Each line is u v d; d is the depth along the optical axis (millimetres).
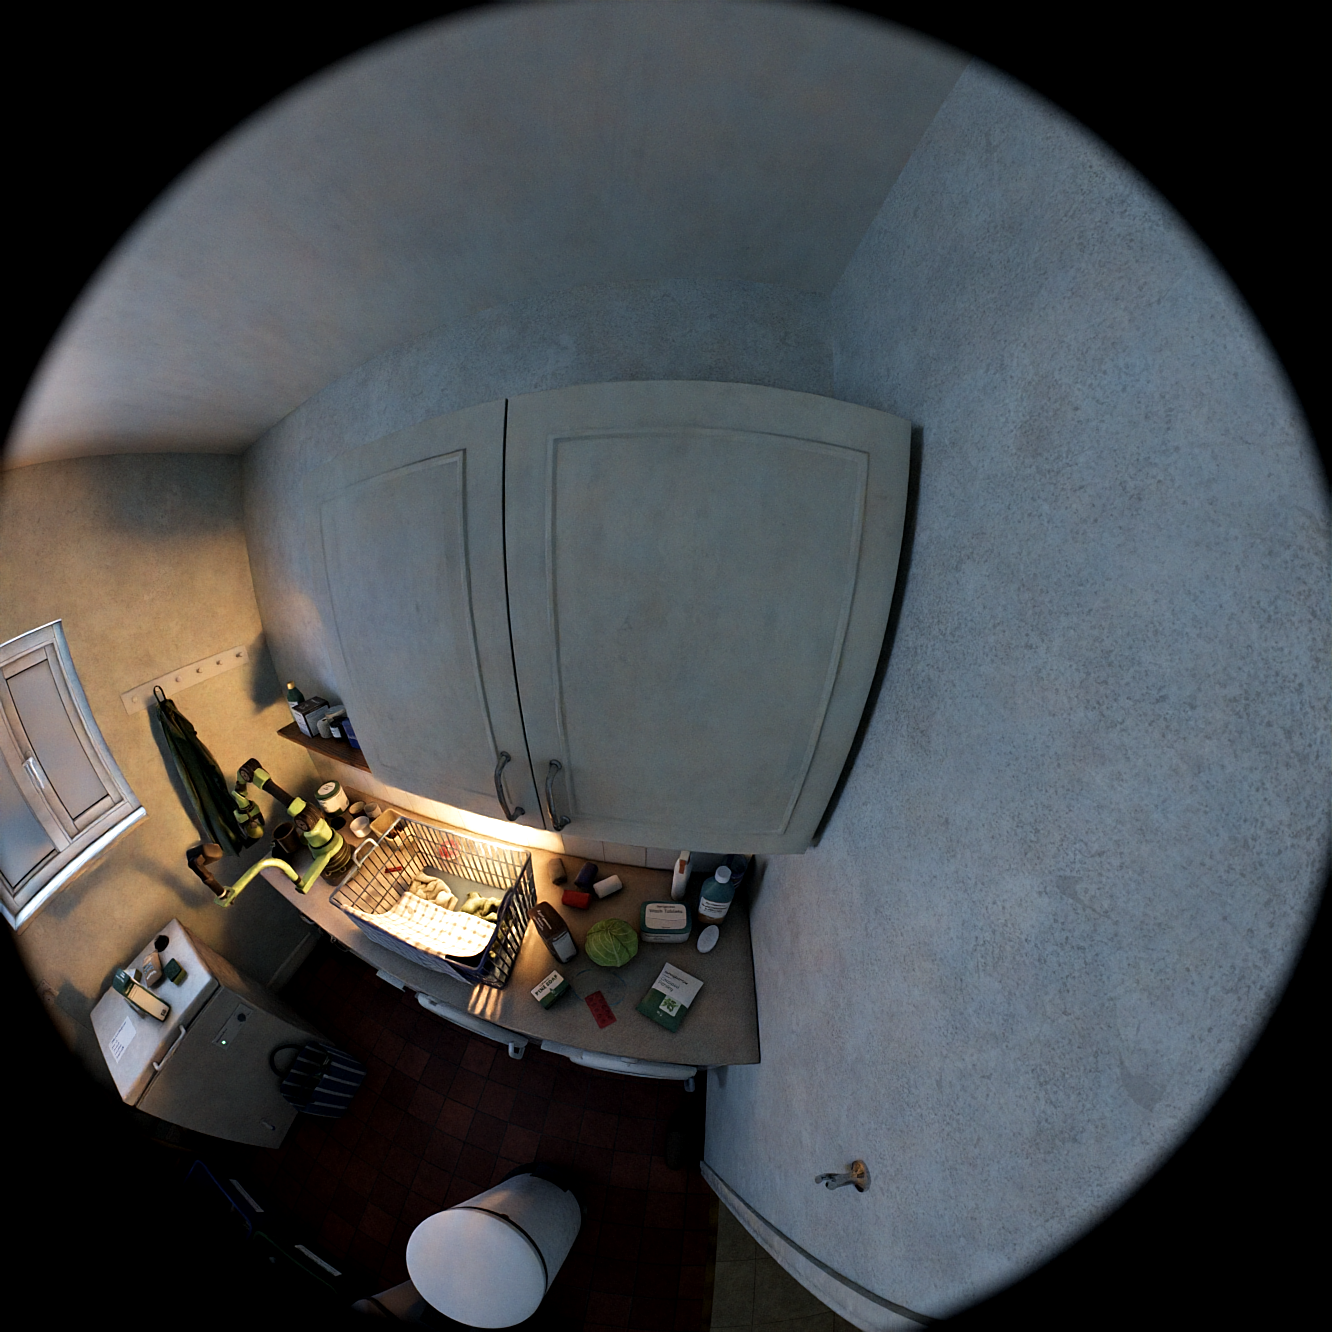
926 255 119
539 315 427
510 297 394
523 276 339
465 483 320
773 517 309
